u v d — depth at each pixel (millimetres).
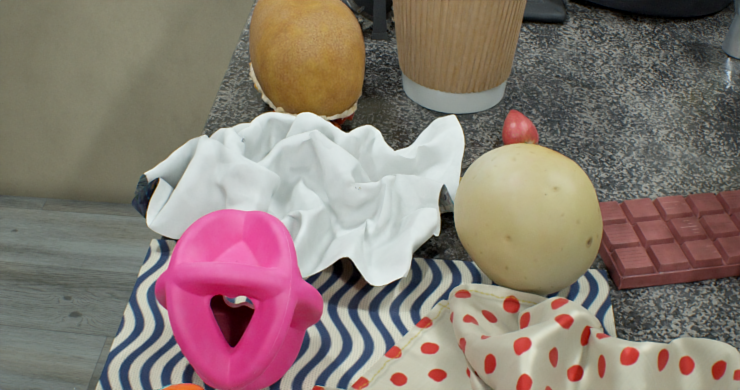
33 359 1885
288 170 620
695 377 468
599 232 537
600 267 584
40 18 2079
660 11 842
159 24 2065
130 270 2103
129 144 2212
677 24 845
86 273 2092
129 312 546
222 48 2080
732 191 628
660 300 561
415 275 575
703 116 723
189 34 2070
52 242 2172
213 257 489
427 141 651
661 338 536
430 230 571
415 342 530
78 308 2005
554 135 697
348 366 517
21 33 2100
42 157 2249
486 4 666
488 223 531
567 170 533
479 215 536
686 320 547
